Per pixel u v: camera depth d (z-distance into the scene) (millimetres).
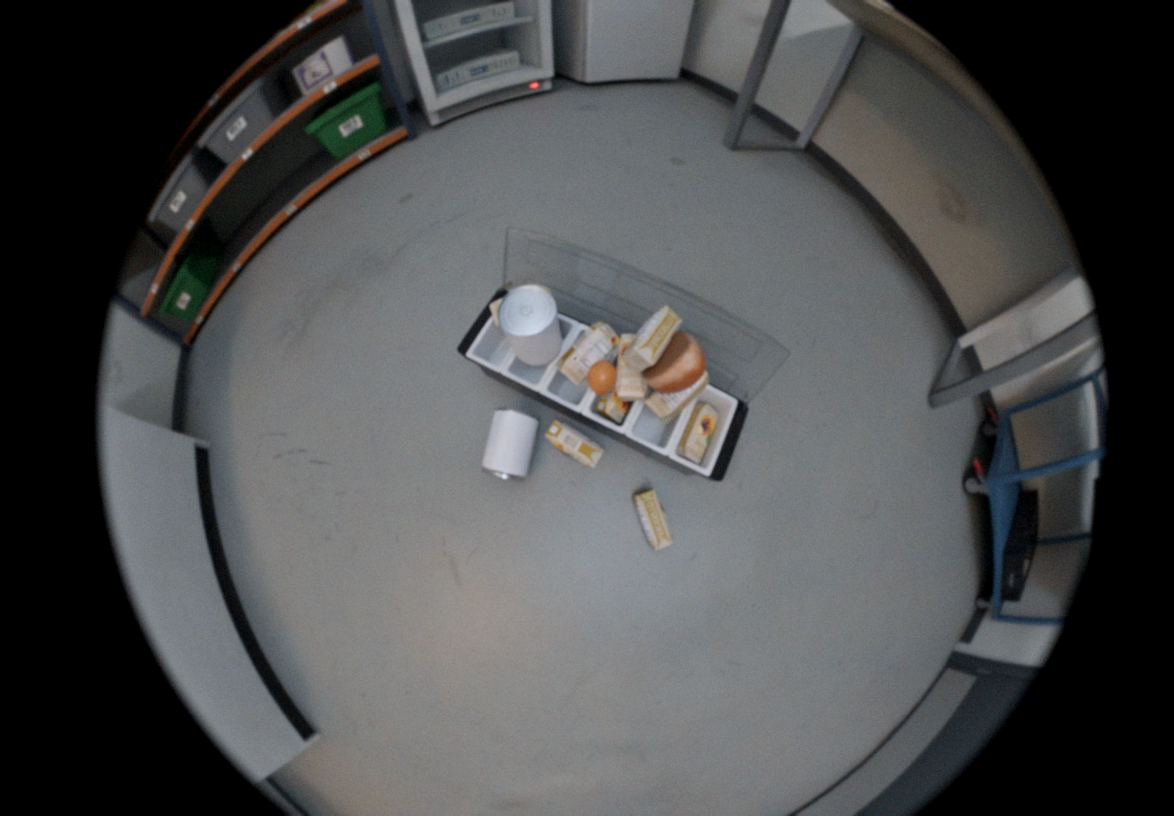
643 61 829
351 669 410
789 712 429
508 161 750
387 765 321
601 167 747
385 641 445
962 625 437
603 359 478
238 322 601
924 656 429
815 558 524
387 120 758
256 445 514
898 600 492
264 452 513
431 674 437
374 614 458
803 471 566
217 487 463
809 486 559
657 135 820
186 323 516
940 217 515
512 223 678
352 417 551
